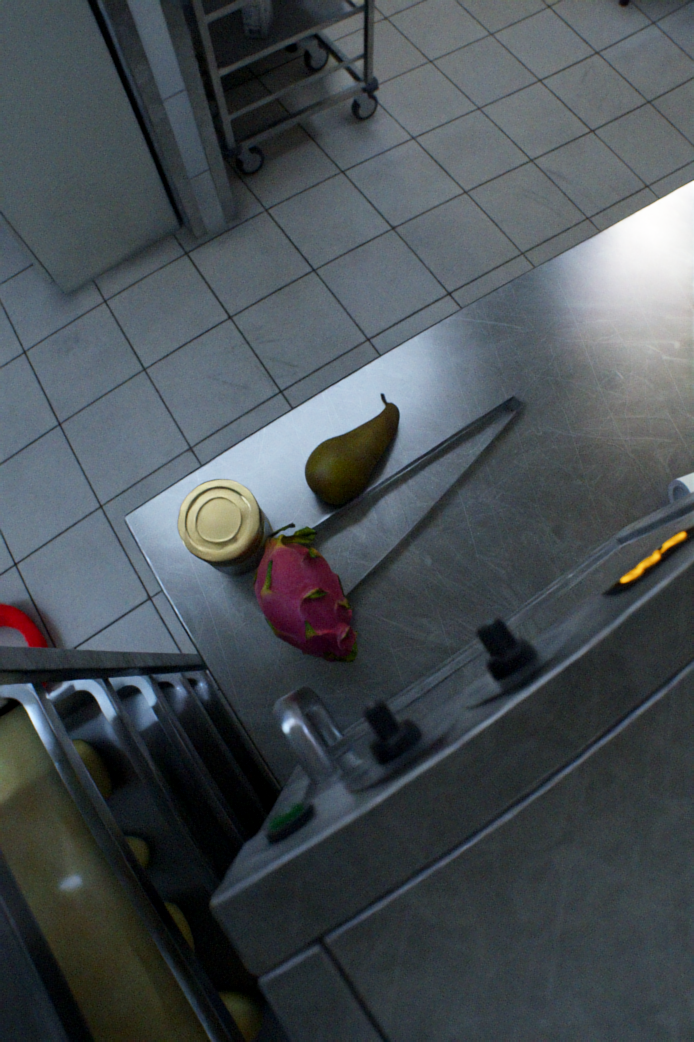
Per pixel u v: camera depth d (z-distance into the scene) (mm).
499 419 588
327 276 1659
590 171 1763
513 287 625
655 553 268
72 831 461
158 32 1083
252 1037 546
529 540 559
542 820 199
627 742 205
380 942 189
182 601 547
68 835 460
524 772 203
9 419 1564
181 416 1559
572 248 639
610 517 564
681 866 194
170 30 1091
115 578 1458
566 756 204
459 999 184
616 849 196
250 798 852
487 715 211
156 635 1425
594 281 628
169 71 1164
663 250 640
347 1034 182
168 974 434
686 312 620
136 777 647
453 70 1872
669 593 218
